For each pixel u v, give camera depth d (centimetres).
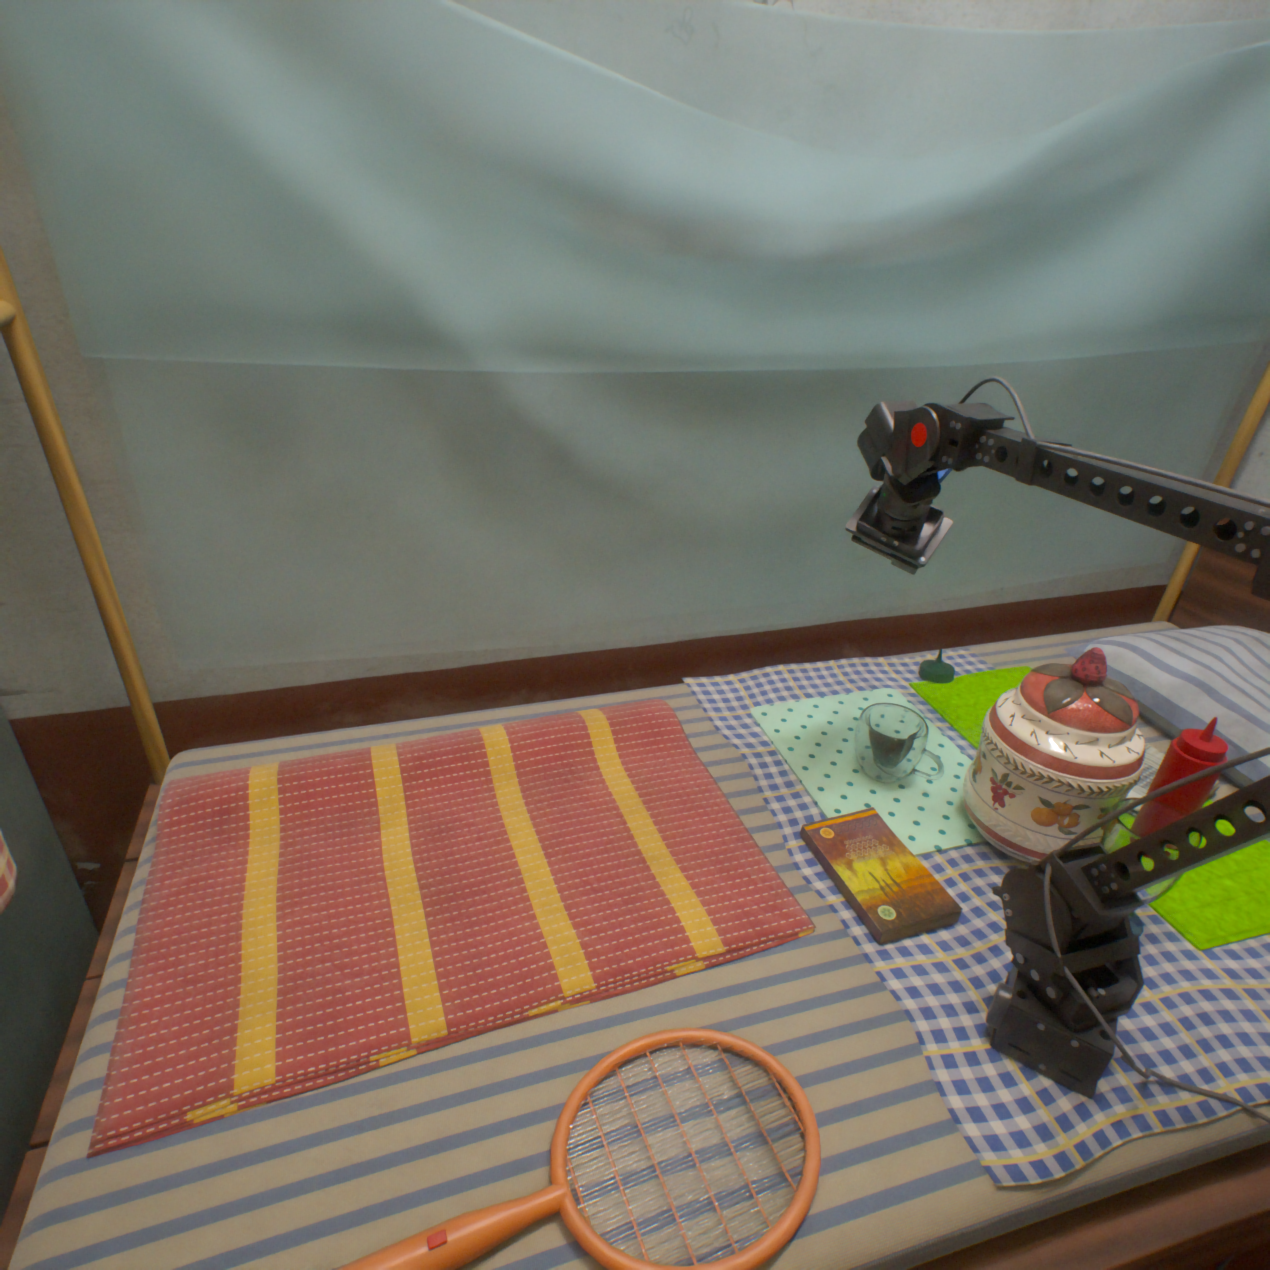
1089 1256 71.7
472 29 88.9
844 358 121.3
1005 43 106.2
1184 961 89.9
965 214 115.9
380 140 91.2
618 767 112.4
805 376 120.9
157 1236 63.1
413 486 111.5
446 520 115.3
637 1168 68.4
